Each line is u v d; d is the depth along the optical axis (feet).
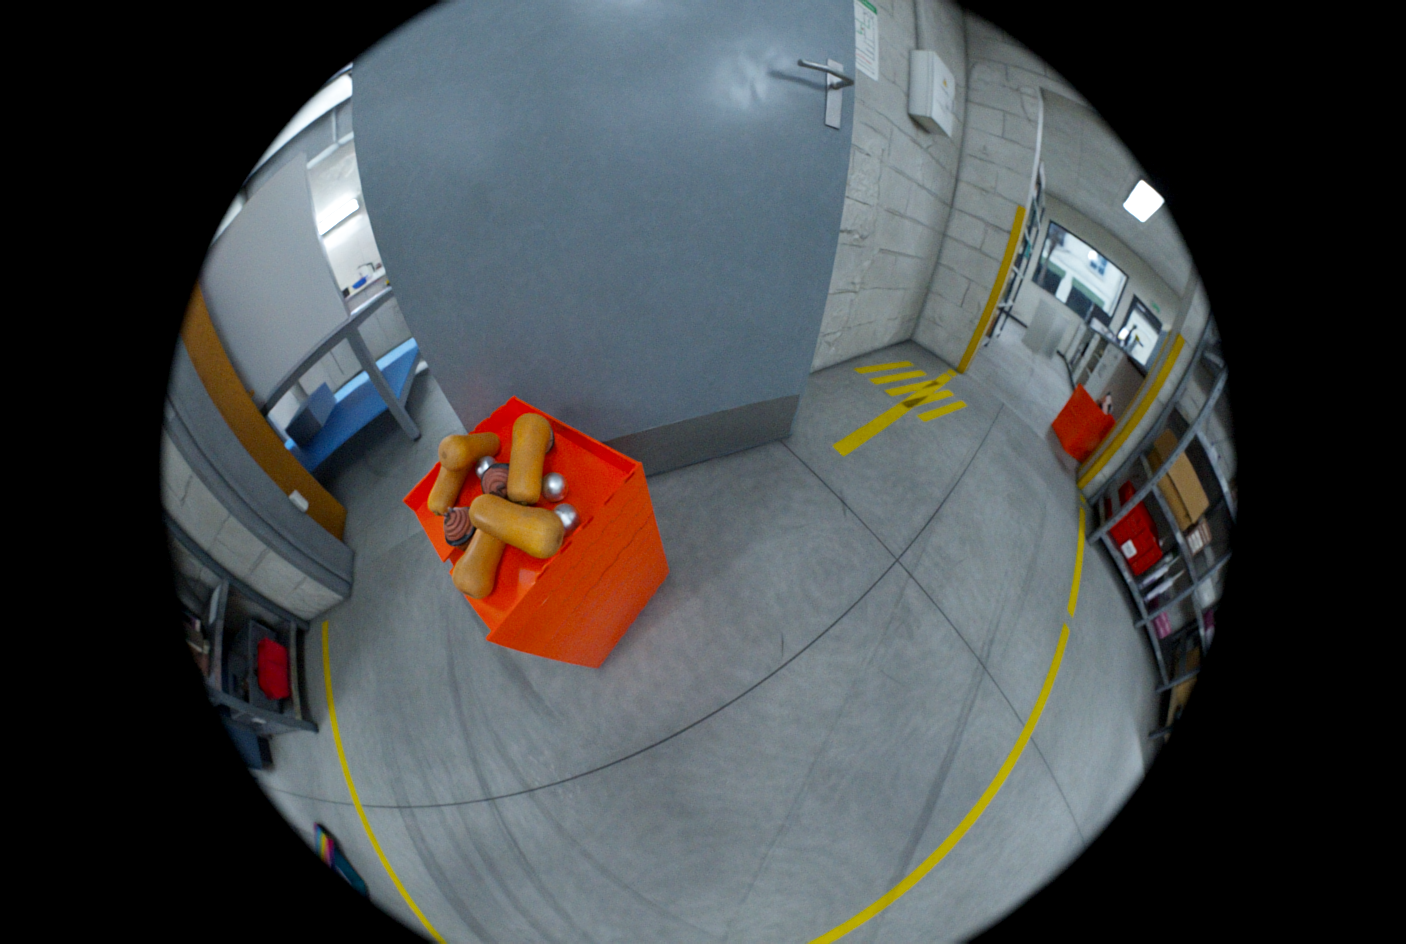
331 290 1.310
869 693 1.708
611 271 1.477
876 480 2.990
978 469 3.076
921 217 2.869
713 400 2.556
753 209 1.401
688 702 1.777
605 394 2.128
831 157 1.143
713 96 0.756
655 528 1.774
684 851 0.983
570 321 1.618
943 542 2.470
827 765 1.389
